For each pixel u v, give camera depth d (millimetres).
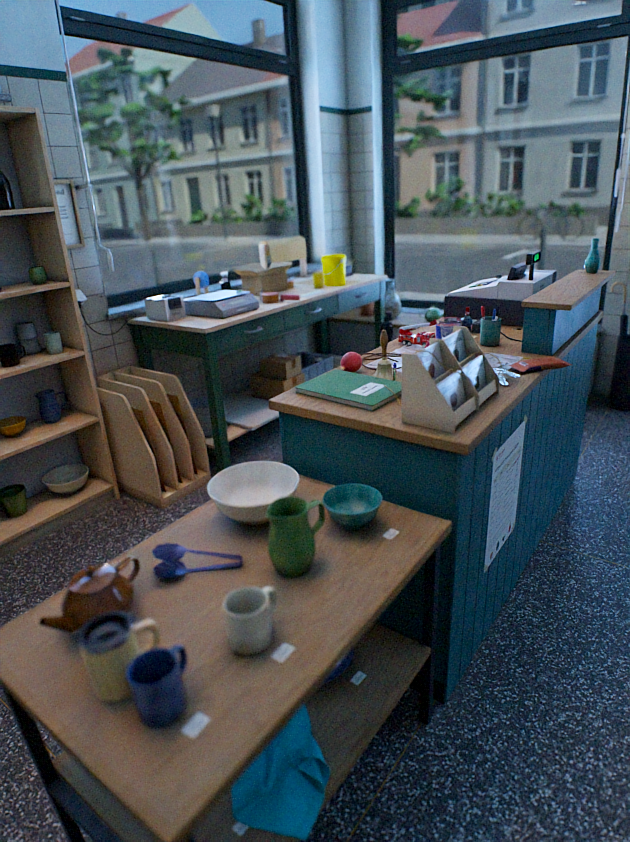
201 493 3010
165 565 1250
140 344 3197
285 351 4414
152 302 3002
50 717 888
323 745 1238
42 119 2565
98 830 1097
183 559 1282
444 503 1418
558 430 2247
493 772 1464
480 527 1574
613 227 3754
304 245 4148
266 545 1316
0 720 1697
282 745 1211
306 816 1087
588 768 1451
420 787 1440
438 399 1352
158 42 3156
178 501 2943
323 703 1345
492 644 1893
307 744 1226
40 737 1160
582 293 1975
